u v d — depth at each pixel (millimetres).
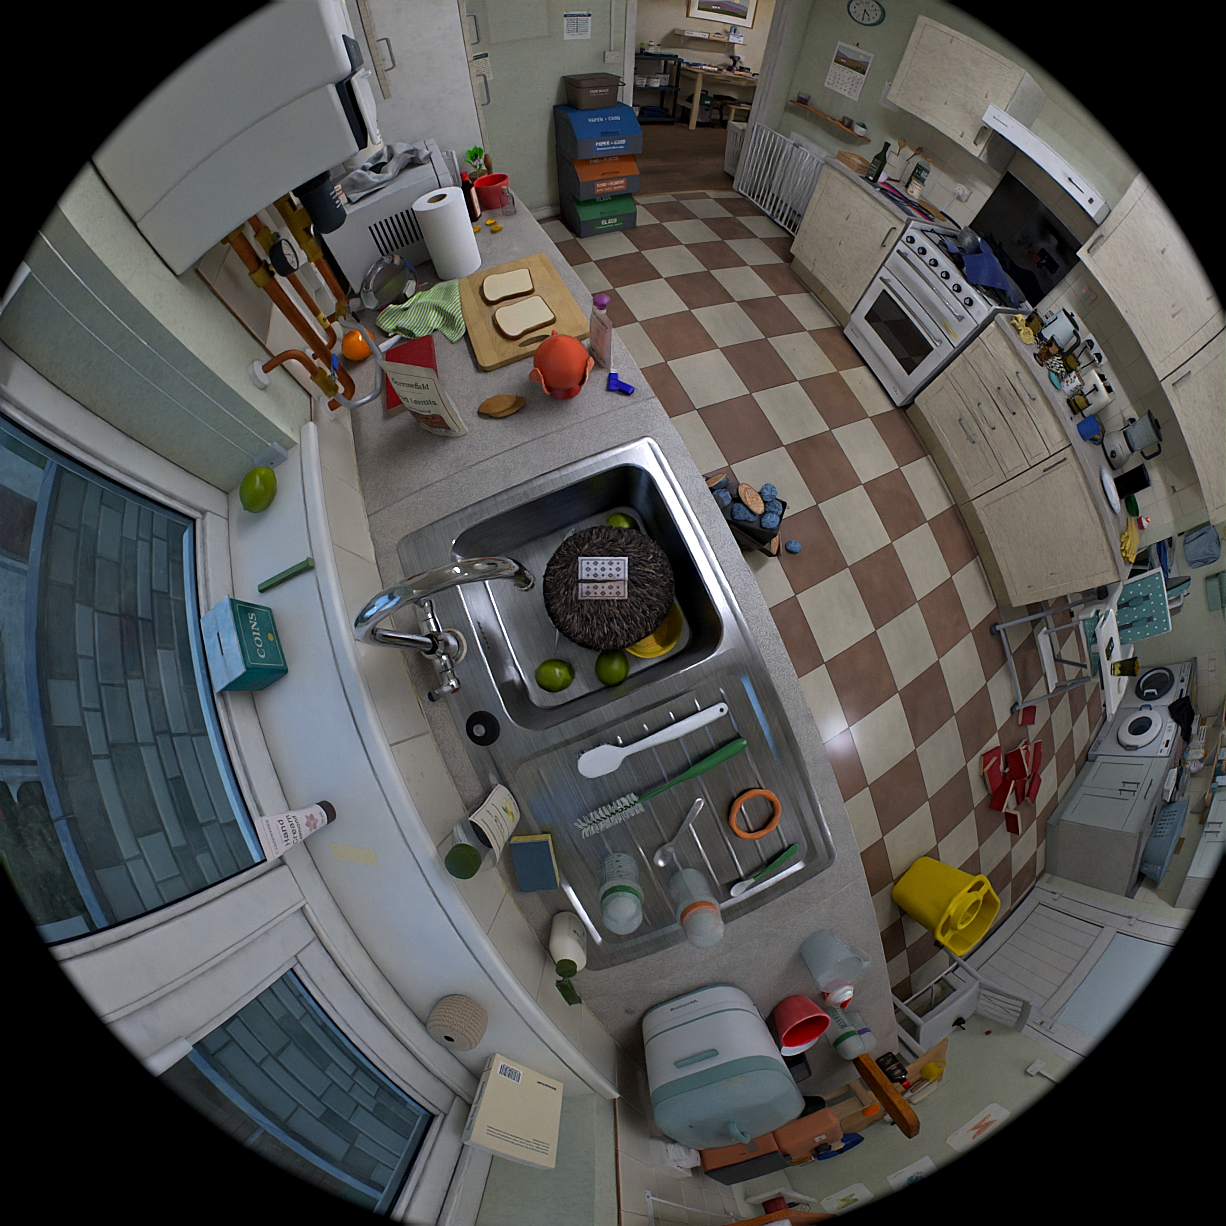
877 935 522
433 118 614
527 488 686
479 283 775
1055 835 1191
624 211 1872
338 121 159
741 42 1414
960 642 1543
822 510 1653
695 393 1753
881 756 1445
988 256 833
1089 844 862
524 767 605
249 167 142
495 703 618
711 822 589
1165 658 1010
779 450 1704
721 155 2392
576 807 593
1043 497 1080
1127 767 897
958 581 1603
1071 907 744
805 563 1604
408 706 574
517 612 799
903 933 1237
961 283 985
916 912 1069
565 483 689
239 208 181
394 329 746
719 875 569
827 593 1581
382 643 406
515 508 684
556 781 601
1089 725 1420
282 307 372
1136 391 547
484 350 730
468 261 767
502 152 1450
